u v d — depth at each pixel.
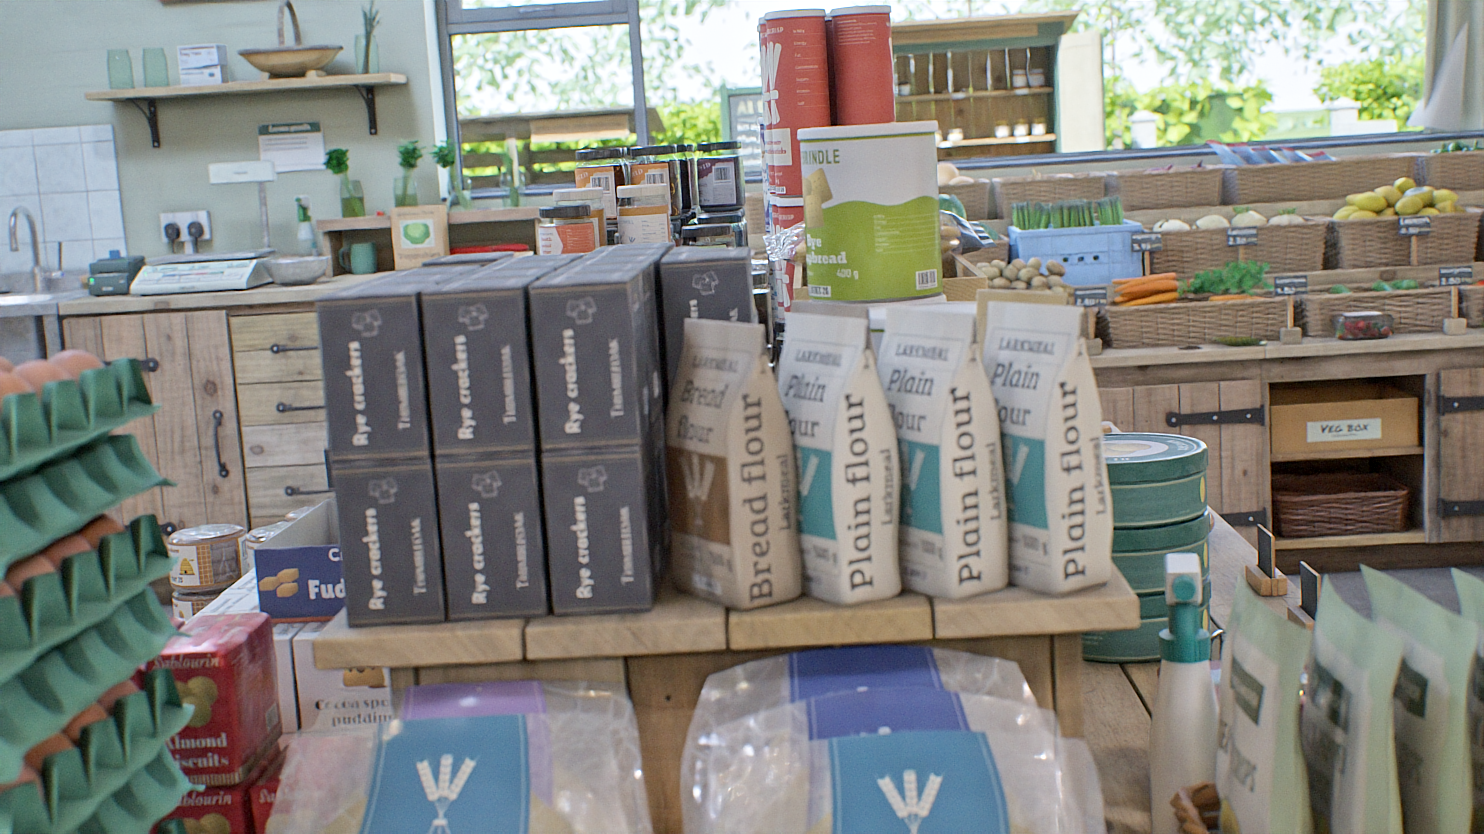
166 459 5.231
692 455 1.281
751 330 1.251
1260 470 4.795
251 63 5.525
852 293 1.698
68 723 1.151
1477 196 5.319
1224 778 1.315
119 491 1.189
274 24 5.668
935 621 1.250
